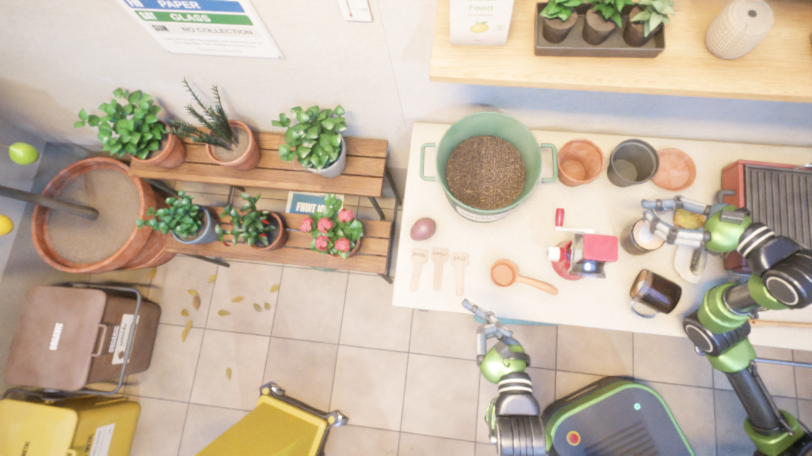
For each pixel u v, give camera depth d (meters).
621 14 0.763
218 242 1.741
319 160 1.250
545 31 0.744
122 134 1.252
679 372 1.900
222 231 1.450
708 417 1.850
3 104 1.592
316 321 2.073
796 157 1.227
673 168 1.240
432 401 1.948
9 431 1.638
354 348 2.030
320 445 1.855
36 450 1.614
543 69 0.756
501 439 0.702
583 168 1.259
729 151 1.245
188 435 1.992
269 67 1.158
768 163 1.133
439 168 1.108
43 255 1.793
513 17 0.785
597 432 1.636
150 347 2.074
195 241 1.611
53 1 0.990
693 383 1.886
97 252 1.817
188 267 2.187
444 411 1.934
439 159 1.113
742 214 0.736
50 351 1.701
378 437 1.929
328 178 1.470
